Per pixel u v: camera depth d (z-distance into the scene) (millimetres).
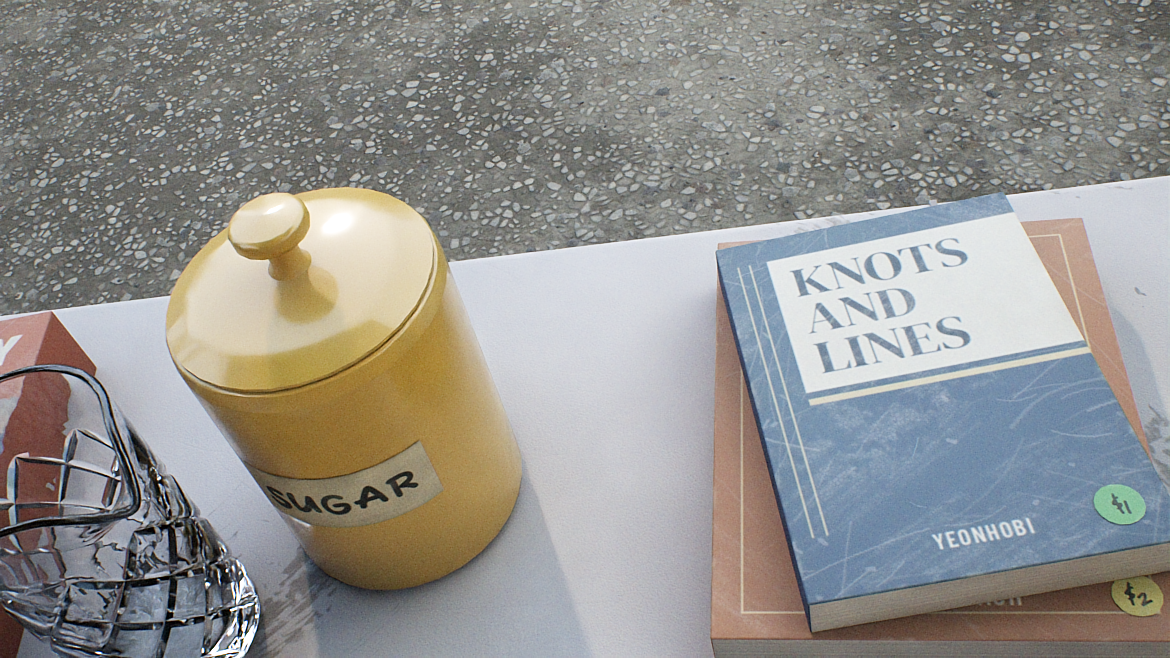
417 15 2350
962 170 1733
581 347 648
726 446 540
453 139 2042
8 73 2534
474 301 690
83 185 2180
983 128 1785
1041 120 1771
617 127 1971
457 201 1924
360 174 2029
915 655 469
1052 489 464
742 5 2141
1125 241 620
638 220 1803
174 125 2257
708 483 570
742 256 587
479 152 2002
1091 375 496
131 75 2420
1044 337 515
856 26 2027
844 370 525
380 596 564
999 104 1815
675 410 605
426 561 545
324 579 578
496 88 2121
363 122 2134
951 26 1972
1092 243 624
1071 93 1799
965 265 553
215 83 2326
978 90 1847
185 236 2009
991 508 464
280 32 2415
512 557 564
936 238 568
